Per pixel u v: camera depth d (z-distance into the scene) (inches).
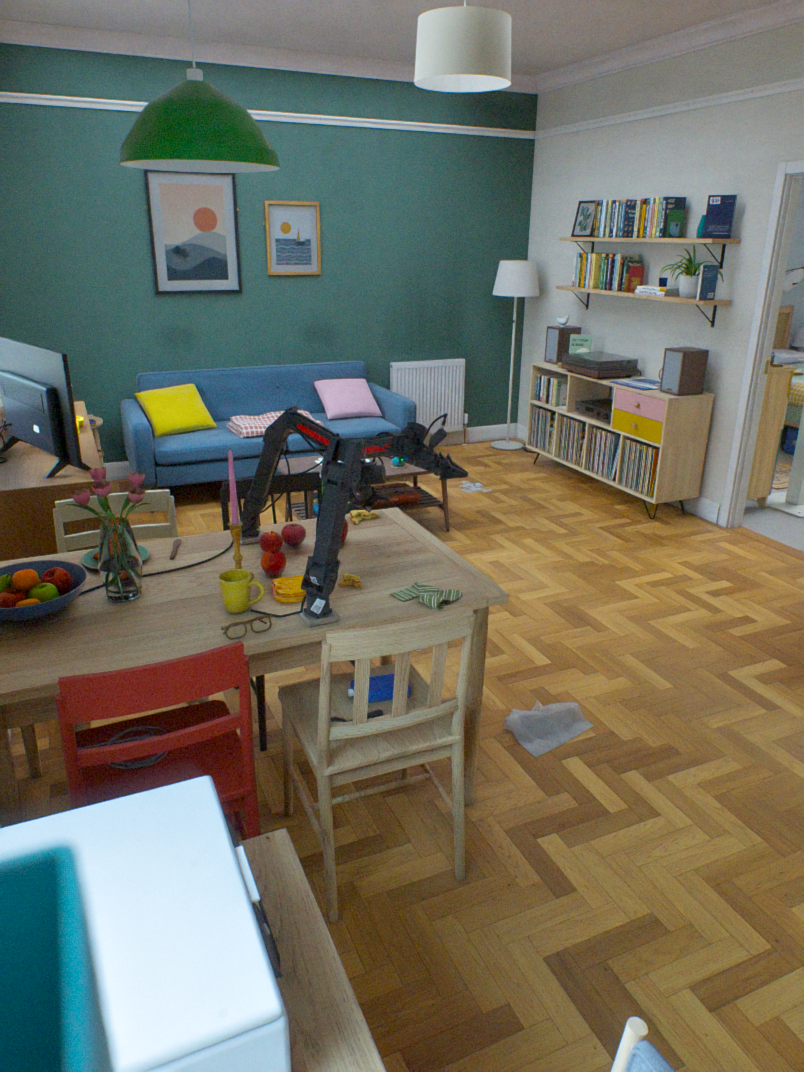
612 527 189.10
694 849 89.63
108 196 197.96
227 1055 32.82
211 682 64.58
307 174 216.12
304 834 91.23
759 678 124.71
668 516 197.01
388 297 237.48
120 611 80.65
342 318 233.67
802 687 122.34
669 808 96.04
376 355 242.02
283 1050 34.12
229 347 222.71
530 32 181.18
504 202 243.01
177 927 37.03
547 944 77.38
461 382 253.22
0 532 113.69
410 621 70.52
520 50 198.76
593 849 89.46
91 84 188.76
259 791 98.18
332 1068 37.03
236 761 75.91
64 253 198.06
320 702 71.39
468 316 250.70
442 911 81.03
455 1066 65.91
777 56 160.30
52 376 114.78
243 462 199.29
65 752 62.35
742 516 189.87
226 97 70.07
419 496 184.84
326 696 70.87
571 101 222.11
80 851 41.51
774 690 121.43
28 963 4.29
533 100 236.10
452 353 252.65
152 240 204.66
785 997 72.24
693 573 163.62
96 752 63.41
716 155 177.86
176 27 180.24
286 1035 33.98
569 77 219.67
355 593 85.29
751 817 94.69
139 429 185.91
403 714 75.18
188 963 35.21
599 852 89.03
